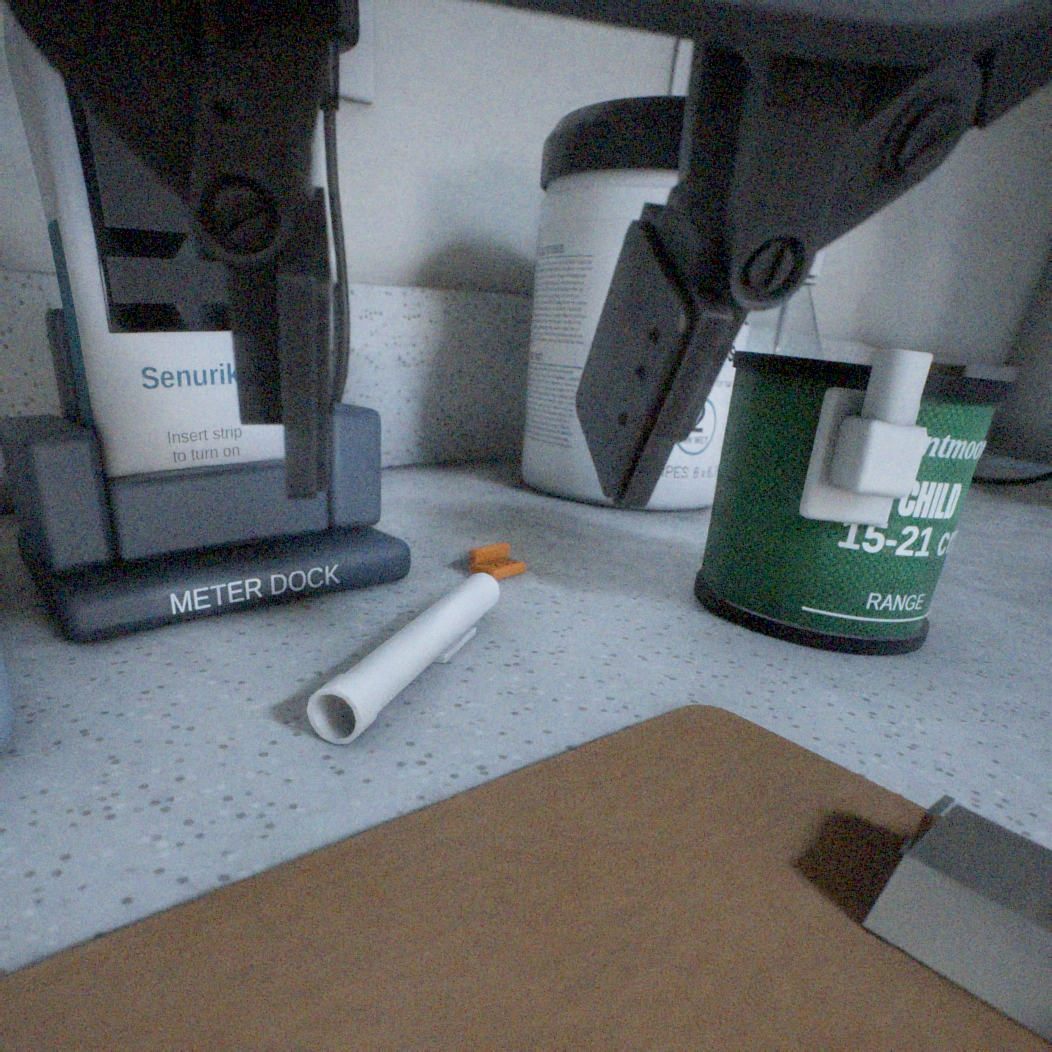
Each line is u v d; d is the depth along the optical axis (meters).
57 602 0.196
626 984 0.100
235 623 0.211
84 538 0.198
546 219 0.322
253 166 0.077
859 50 0.065
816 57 0.066
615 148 0.281
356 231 0.371
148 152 0.078
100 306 0.184
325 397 0.105
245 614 0.218
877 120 0.084
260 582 0.216
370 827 0.132
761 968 0.103
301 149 0.076
